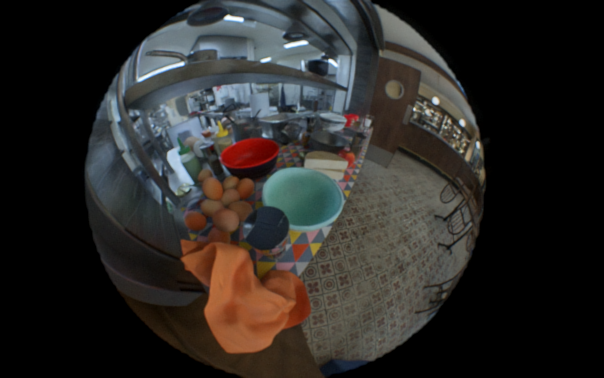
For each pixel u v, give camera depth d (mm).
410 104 1008
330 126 507
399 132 1405
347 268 787
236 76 254
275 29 884
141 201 117
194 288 184
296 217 229
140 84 63
